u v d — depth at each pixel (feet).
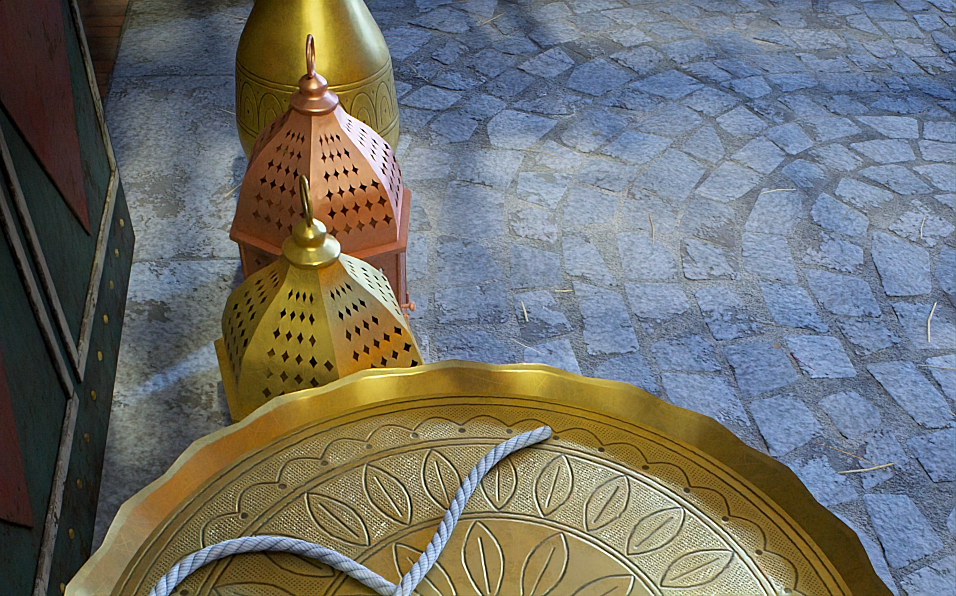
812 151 5.941
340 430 2.096
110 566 1.797
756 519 2.035
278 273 2.897
